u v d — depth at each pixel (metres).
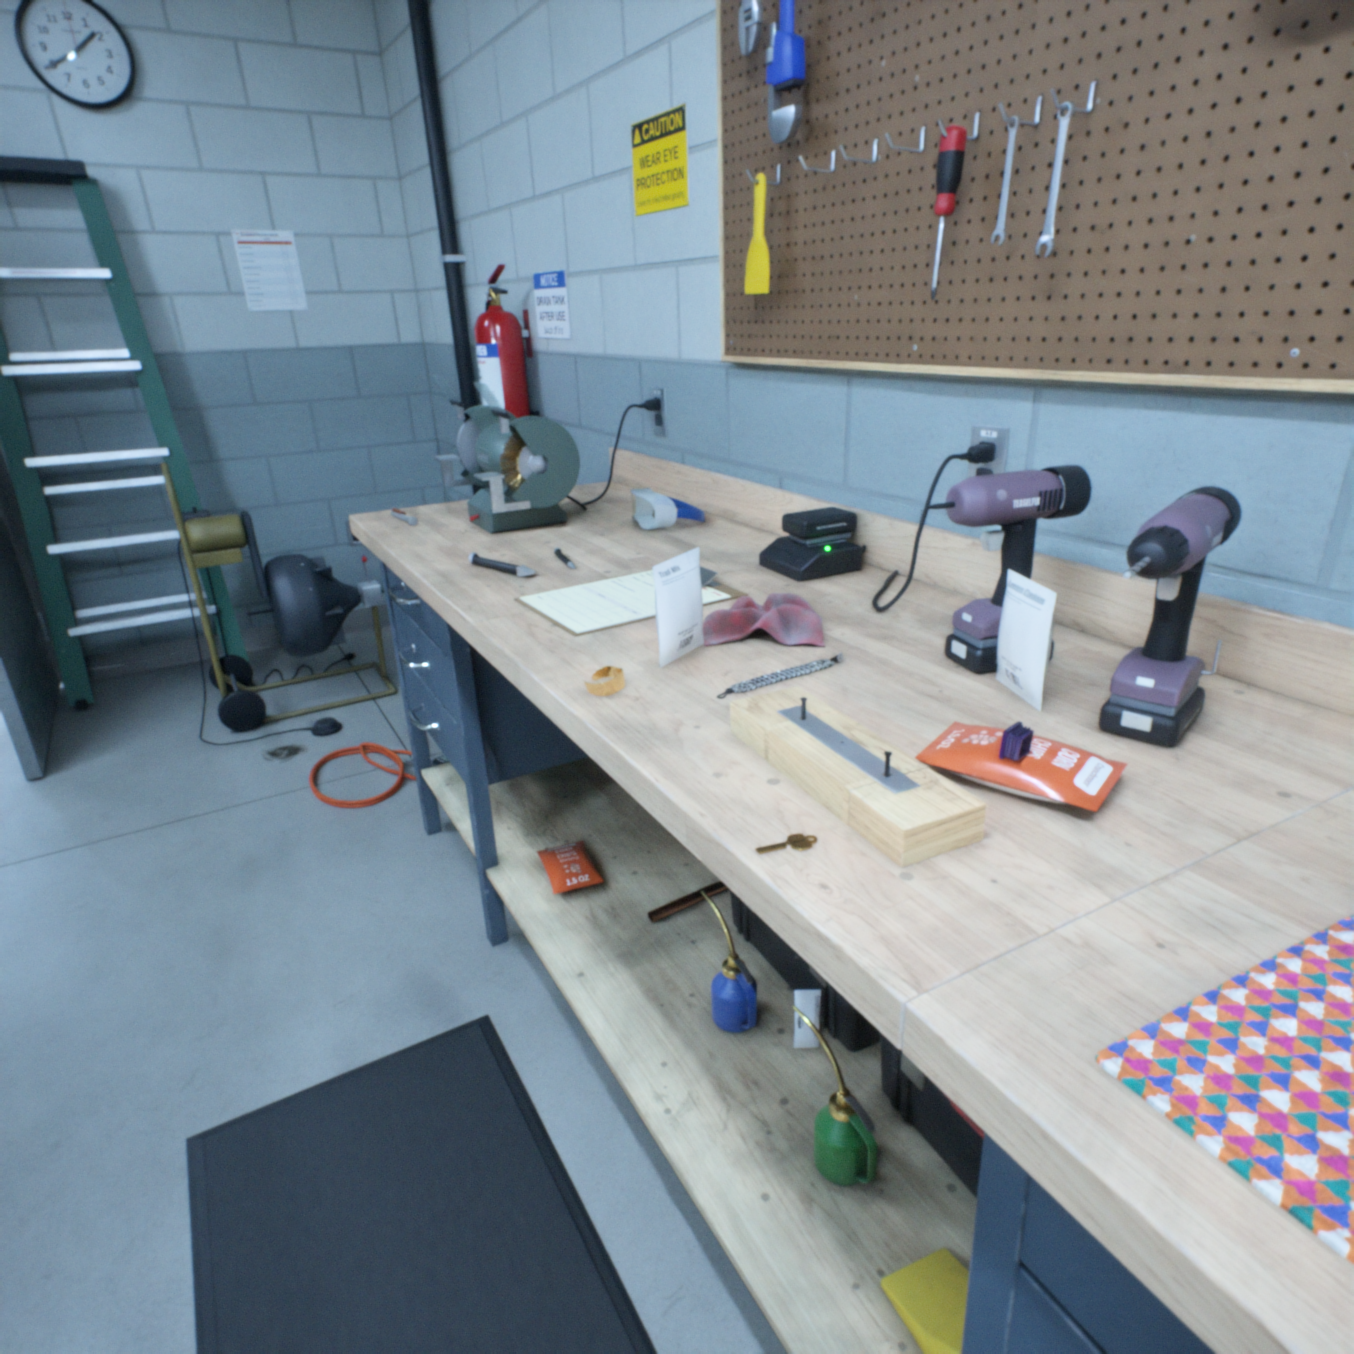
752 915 1.684
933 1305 1.083
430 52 2.989
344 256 3.676
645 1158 1.547
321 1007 1.914
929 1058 0.606
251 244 3.510
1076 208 1.144
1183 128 1.018
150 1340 1.323
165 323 3.461
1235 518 0.929
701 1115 1.372
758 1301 1.131
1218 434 1.075
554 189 2.473
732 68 1.667
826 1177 1.264
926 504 1.337
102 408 3.450
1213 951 0.655
